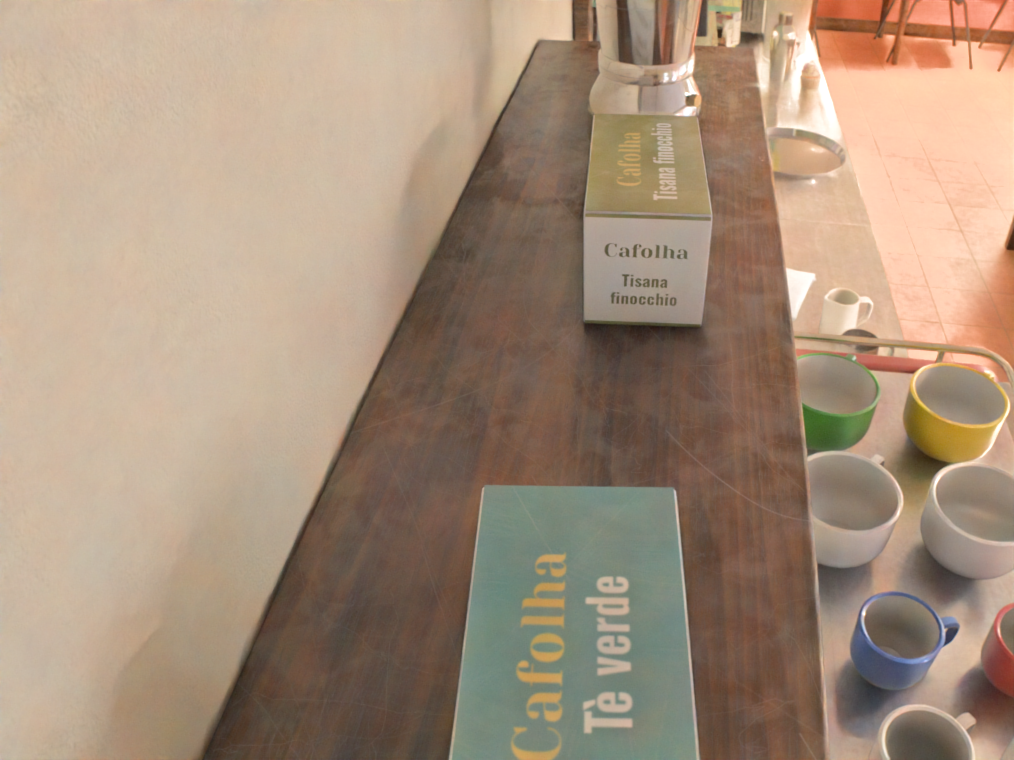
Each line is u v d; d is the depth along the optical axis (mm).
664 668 239
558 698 233
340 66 378
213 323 291
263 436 337
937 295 3331
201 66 265
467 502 386
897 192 4007
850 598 648
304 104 345
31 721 208
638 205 444
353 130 402
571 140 676
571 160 648
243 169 301
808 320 1712
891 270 3480
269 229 326
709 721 299
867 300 1624
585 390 442
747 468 394
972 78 5202
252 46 297
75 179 212
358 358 438
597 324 485
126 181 234
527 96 753
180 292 268
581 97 746
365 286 439
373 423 429
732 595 341
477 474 399
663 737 222
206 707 302
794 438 408
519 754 221
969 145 4414
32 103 192
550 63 818
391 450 414
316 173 365
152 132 243
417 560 362
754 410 425
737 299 499
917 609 583
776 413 422
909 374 851
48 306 206
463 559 361
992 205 3894
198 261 277
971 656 600
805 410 729
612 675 238
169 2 243
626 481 392
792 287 1783
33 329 202
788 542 360
